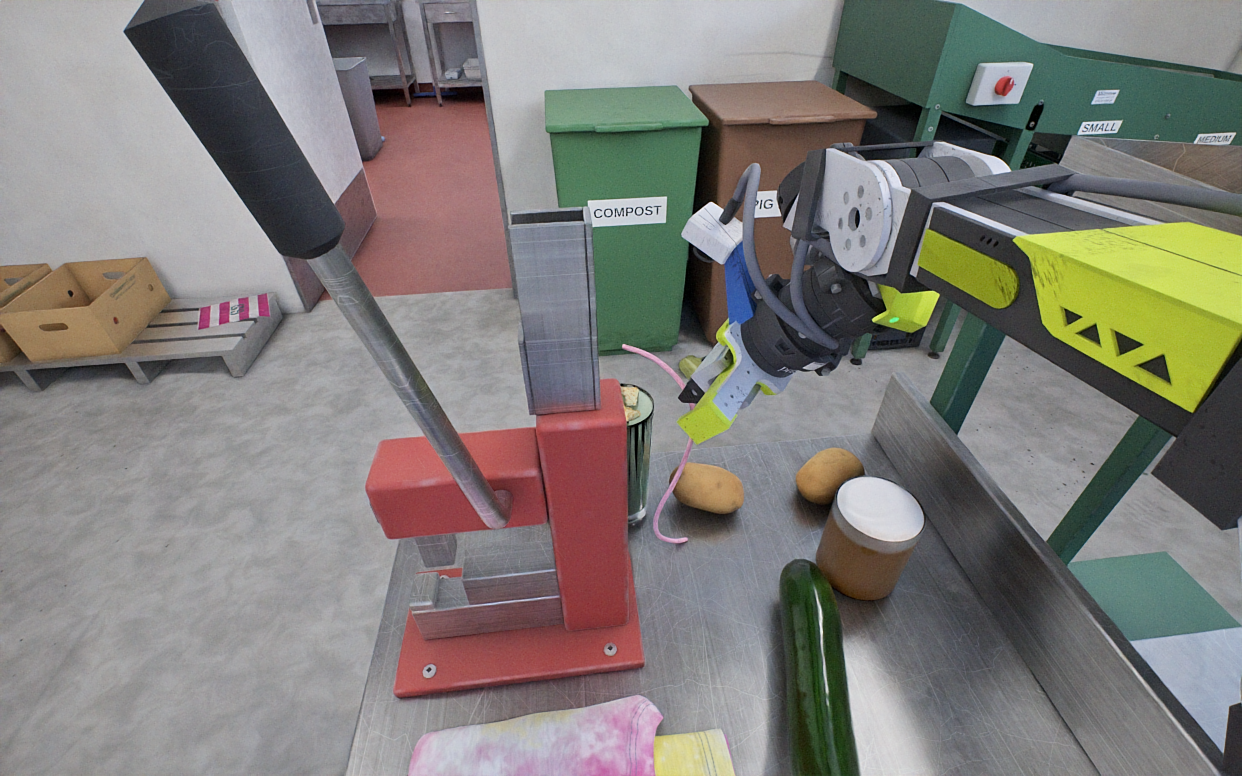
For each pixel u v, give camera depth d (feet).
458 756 1.402
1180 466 0.490
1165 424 0.508
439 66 19.638
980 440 6.131
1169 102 5.576
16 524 5.391
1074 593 1.492
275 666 4.308
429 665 1.644
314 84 8.770
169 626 4.570
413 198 12.040
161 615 4.645
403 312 8.370
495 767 1.381
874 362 7.264
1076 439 6.127
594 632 1.723
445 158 14.203
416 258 9.779
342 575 4.919
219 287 8.023
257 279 8.016
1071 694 1.517
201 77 0.640
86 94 6.443
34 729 3.982
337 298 0.847
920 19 5.304
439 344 7.700
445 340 7.775
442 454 1.065
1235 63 7.682
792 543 2.013
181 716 4.038
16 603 4.745
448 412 6.593
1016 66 5.075
